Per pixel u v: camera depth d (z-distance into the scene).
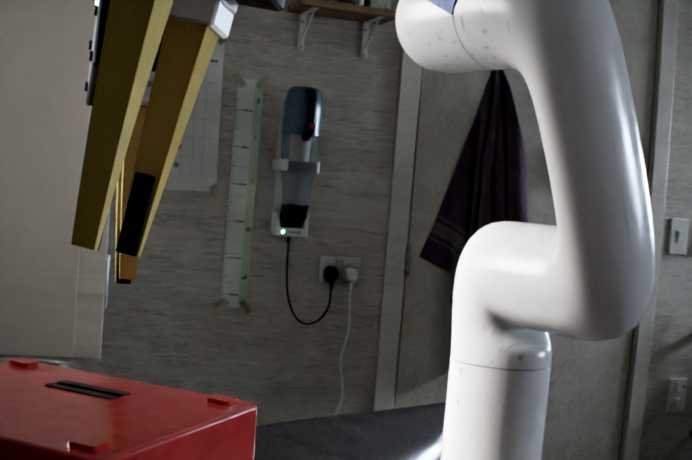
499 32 0.630
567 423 3.055
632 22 3.043
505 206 2.811
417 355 2.867
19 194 1.504
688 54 3.118
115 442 0.339
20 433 0.336
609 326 0.662
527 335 0.752
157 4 0.331
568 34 0.606
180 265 2.617
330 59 2.717
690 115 3.134
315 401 2.768
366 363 2.811
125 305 2.574
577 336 0.684
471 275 0.746
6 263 1.504
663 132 3.087
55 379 0.434
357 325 2.795
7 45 1.482
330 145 2.734
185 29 0.384
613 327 0.663
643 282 0.659
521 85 2.923
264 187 2.679
